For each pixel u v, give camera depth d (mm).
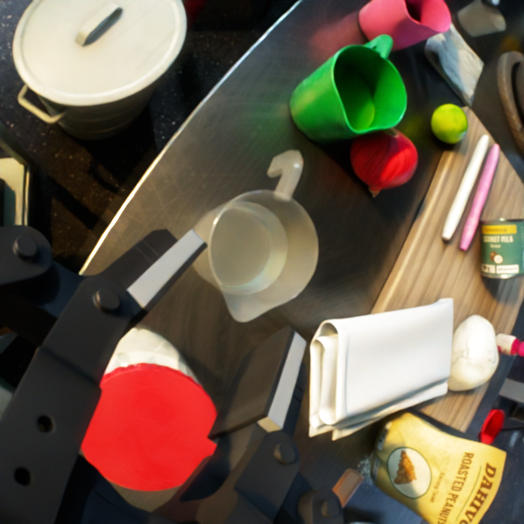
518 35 606
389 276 461
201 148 364
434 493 366
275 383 93
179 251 96
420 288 462
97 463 224
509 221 440
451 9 505
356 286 446
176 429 246
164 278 86
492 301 533
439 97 489
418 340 411
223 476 81
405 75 460
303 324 421
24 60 562
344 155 427
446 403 508
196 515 61
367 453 479
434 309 428
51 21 566
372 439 479
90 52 612
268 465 74
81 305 64
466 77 506
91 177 1030
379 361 370
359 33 427
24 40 554
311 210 415
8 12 824
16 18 844
